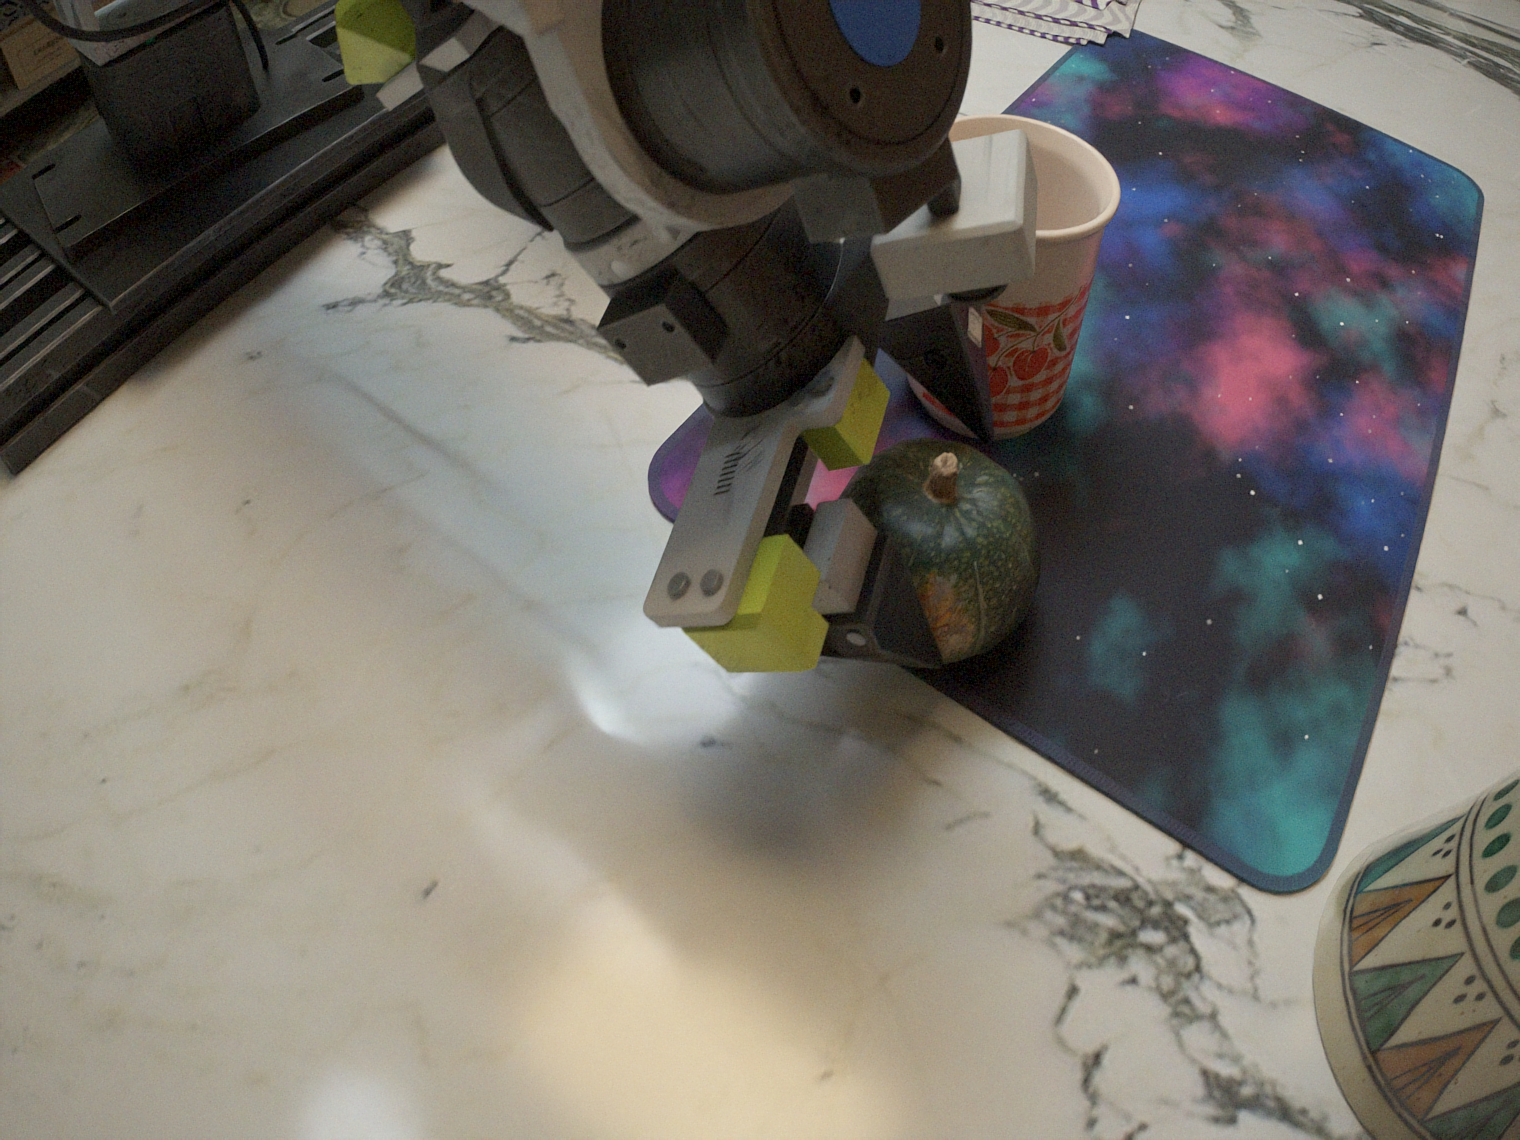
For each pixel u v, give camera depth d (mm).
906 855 297
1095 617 343
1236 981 269
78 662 341
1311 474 382
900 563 265
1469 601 346
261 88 494
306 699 332
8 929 277
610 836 303
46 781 310
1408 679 327
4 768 313
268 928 283
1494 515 372
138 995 268
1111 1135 246
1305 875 284
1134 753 312
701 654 341
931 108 168
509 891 292
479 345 438
